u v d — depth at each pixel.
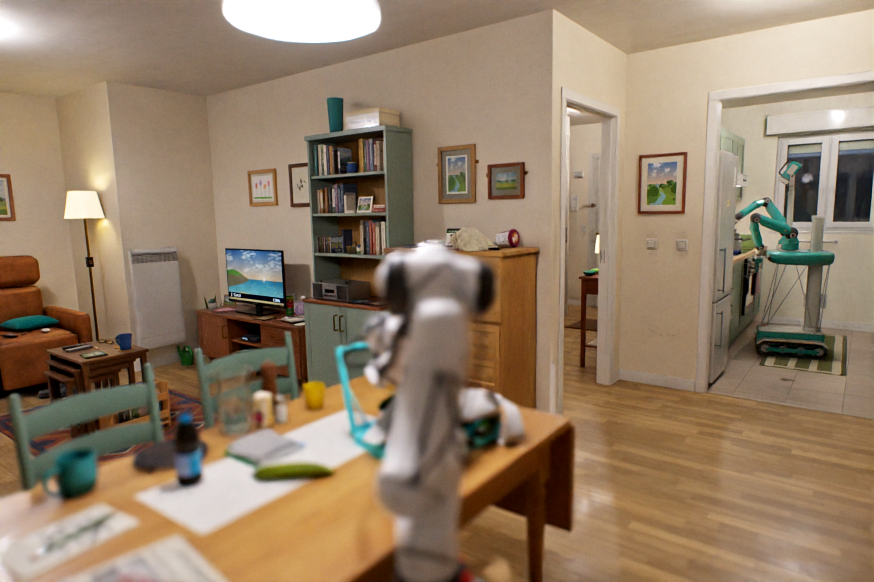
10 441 3.518
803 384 4.330
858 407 3.819
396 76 3.976
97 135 4.924
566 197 7.151
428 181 3.918
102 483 1.338
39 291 4.975
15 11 3.102
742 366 4.847
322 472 1.338
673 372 4.290
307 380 4.686
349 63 4.232
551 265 3.437
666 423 3.603
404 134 3.880
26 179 5.222
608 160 4.181
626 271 4.414
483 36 3.519
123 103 4.824
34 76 4.519
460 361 0.931
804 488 2.744
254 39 3.678
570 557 2.237
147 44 3.740
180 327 5.271
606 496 2.705
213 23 3.357
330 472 1.346
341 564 1.011
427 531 0.980
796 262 4.941
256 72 4.530
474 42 3.563
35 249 5.316
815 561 2.182
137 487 1.315
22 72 4.389
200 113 5.380
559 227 3.491
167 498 1.260
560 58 3.344
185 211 5.328
